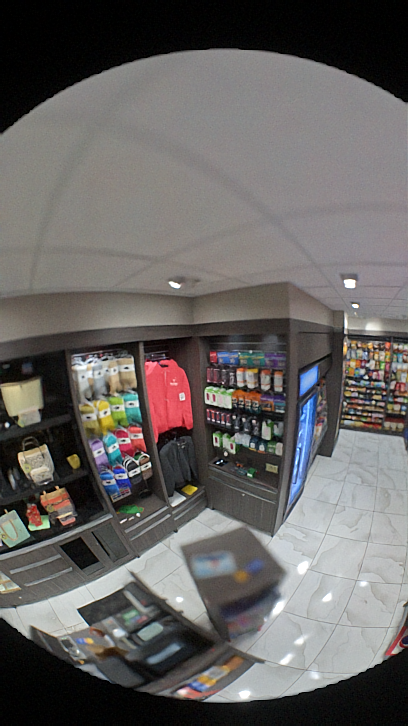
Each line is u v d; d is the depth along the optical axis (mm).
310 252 859
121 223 513
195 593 1294
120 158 221
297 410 1912
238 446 2315
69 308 1160
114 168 248
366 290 1508
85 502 1511
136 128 146
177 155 252
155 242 722
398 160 138
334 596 1009
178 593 1274
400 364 3775
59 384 1387
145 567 1575
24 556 657
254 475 2148
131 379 1792
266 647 566
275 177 342
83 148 146
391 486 2426
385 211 365
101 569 1279
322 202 424
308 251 850
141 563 1624
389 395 4183
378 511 2029
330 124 124
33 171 129
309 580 1323
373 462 3220
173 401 2231
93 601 879
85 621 558
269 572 539
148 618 521
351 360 4554
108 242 627
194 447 2569
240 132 192
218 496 2497
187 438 2389
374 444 3833
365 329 4073
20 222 268
